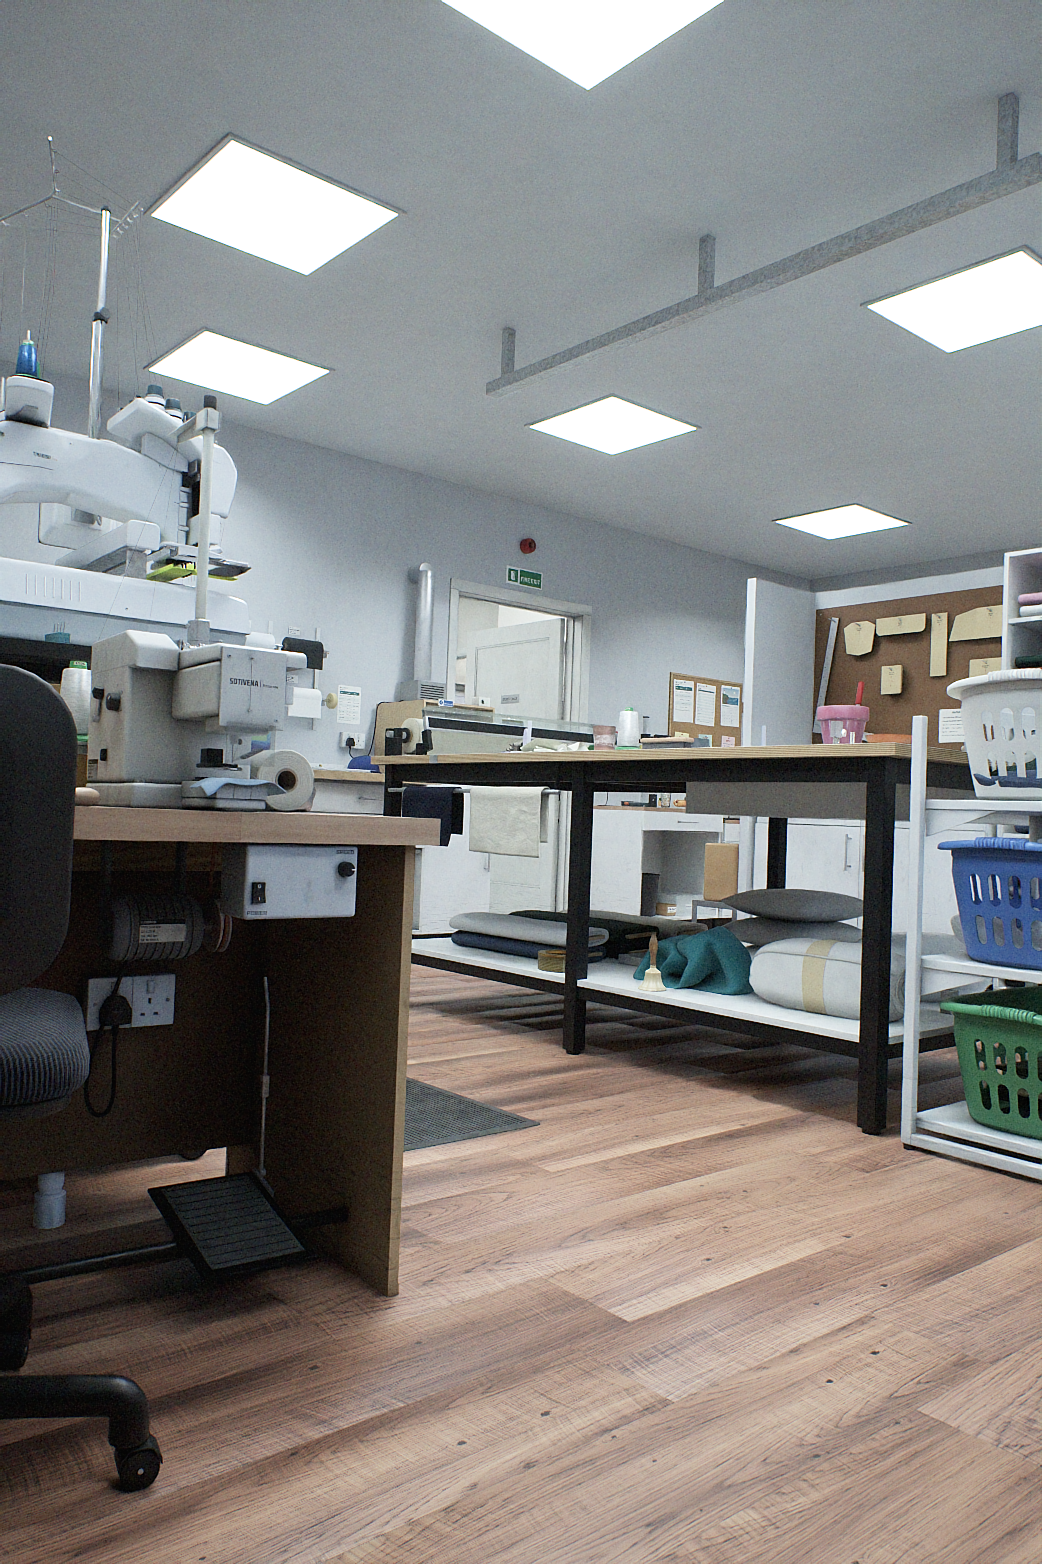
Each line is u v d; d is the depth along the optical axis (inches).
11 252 164.32
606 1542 44.85
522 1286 68.90
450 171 139.33
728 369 196.98
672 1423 53.89
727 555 334.10
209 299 177.22
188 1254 63.09
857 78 119.19
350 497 252.18
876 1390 57.78
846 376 198.10
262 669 60.35
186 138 134.48
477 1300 66.69
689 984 132.12
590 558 299.92
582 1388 56.87
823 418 218.92
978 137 128.53
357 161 137.92
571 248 157.09
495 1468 49.64
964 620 211.09
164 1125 78.87
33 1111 42.18
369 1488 47.83
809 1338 63.36
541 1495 47.79
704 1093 119.60
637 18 110.88
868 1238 79.14
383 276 167.41
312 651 239.26
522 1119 106.17
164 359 200.93
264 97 126.13
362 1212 69.37
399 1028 67.07
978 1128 98.97
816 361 192.19
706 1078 126.68
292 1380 56.59
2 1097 41.32
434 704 247.15
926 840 196.60
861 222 147.52
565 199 144.67
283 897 61.93
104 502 95.05
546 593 289.92
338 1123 72.33
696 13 109.89
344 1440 51.39
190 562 99.36
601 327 182.03
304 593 244.81
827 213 145.66
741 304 172.11
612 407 216.10
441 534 268.39
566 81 120.71
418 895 236.46
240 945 82.15
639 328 160.15
